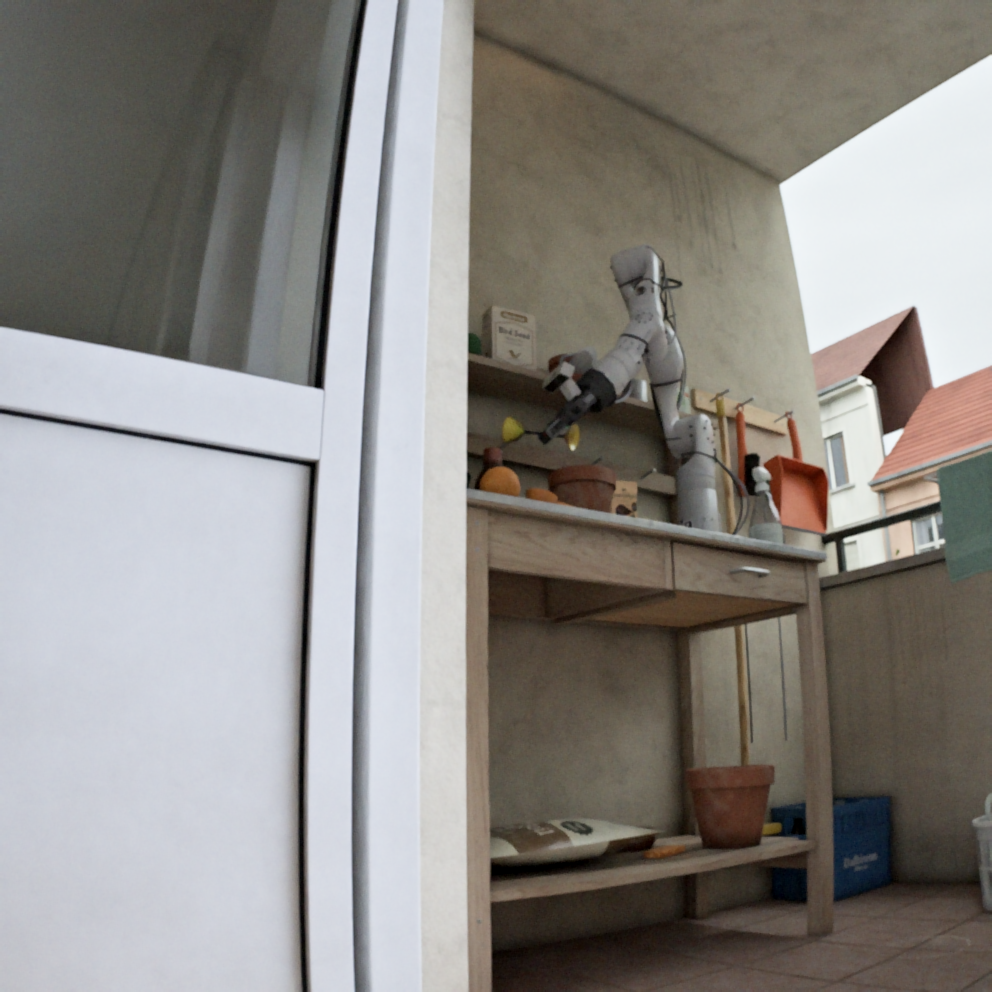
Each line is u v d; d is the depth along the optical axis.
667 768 2.052
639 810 1.974
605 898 1.859
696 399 2.420
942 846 2.004
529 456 2.010
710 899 2.025
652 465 2.276
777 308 2.807
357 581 1.109
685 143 2.780
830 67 2.431
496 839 1.416
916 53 2.303
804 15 2.218
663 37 2.368
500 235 2.188
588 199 2.416
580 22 2.318
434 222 1.343
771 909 1.973
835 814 2.032
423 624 1.157
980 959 1.202
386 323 1.173
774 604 1.826
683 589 1.620
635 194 2.543
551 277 2.249
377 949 0.941
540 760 1.862
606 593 1.749
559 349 2.197
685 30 2.332
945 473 1.812
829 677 2.458
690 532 1.634
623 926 1.865
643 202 2.554
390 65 1.375
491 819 1.758
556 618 1.939
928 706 2.141
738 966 1.451
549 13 2.283
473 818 1.258
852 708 2.364
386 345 1.164
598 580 1.514
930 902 1.768
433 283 1.311
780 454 2.603
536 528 1.467
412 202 1.252
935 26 2.166
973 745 1.994
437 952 1.040
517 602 1.893
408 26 1.348
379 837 0.983
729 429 2.493
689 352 2.481
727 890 2.063
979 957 1.216
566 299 2.258
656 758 2.041
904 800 2.145
